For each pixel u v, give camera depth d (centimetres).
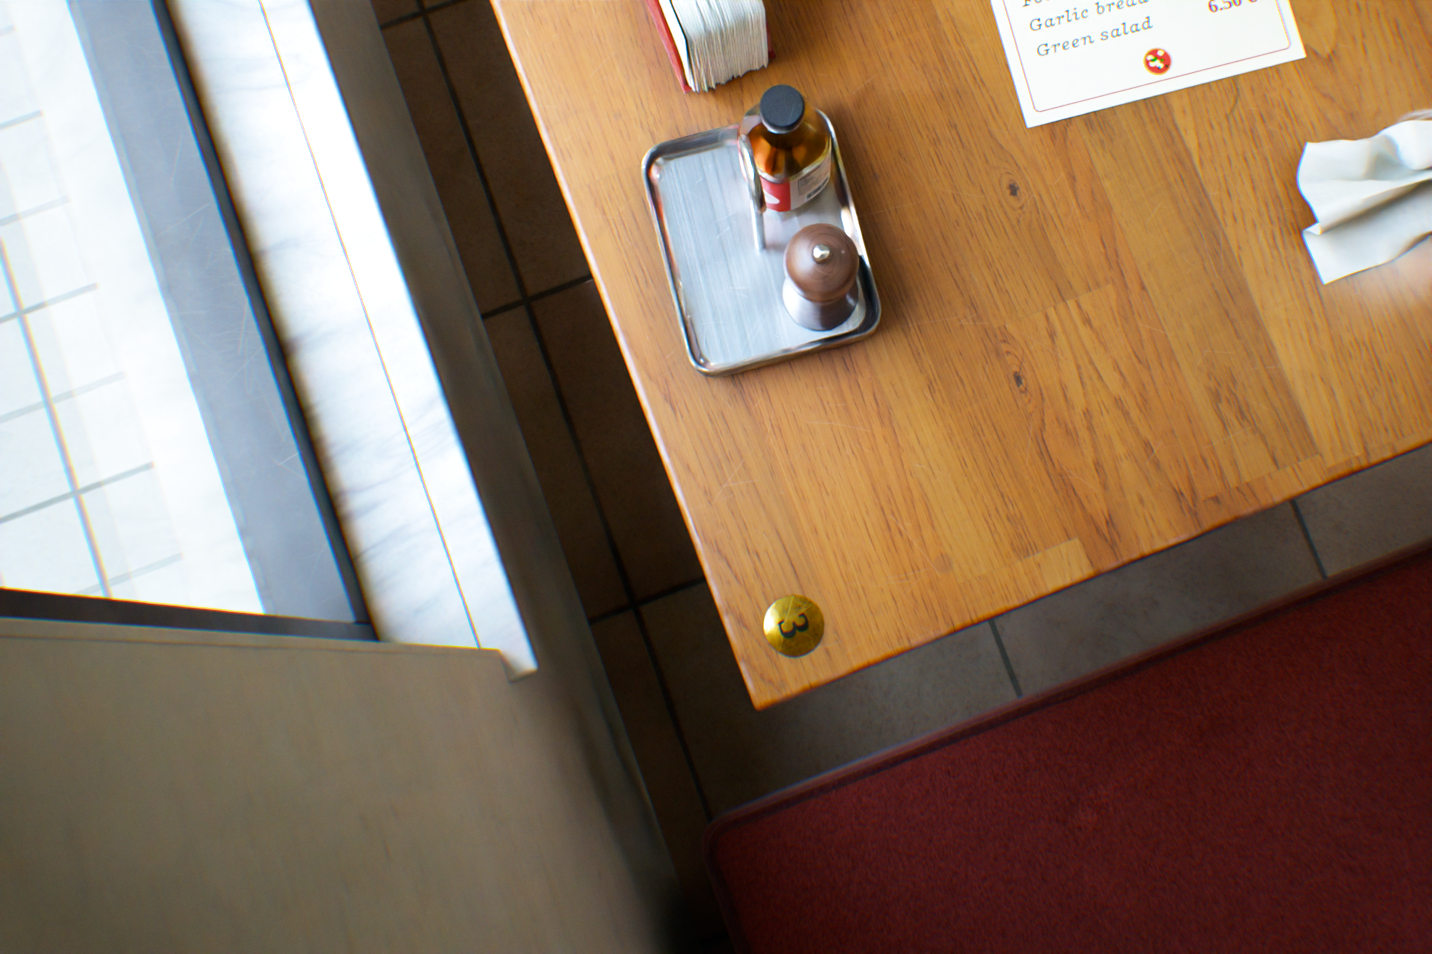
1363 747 182.5
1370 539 231.0
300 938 77.9
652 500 231.7
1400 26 164.0
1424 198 160.5
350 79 194.3
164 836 67.1
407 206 202.7
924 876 180.5
